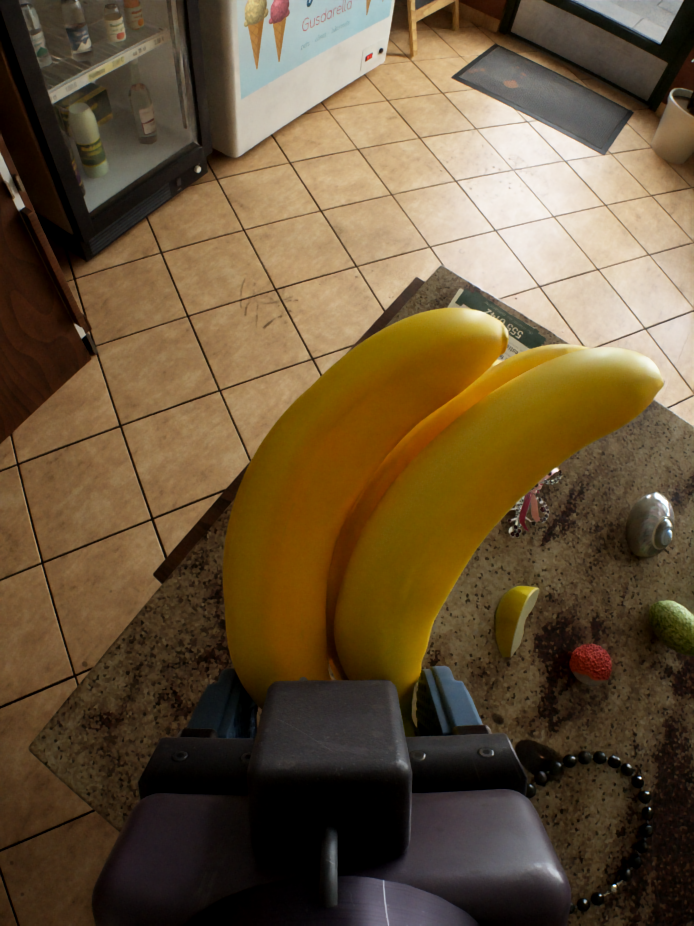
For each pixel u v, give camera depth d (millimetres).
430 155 2163
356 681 128
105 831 1103
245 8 1492
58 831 1088
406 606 171
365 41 2115
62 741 393
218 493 1460
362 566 177
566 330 1848
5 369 1303
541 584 492
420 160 2140
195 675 426
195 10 1375
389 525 175
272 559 169
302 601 173
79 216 1509
